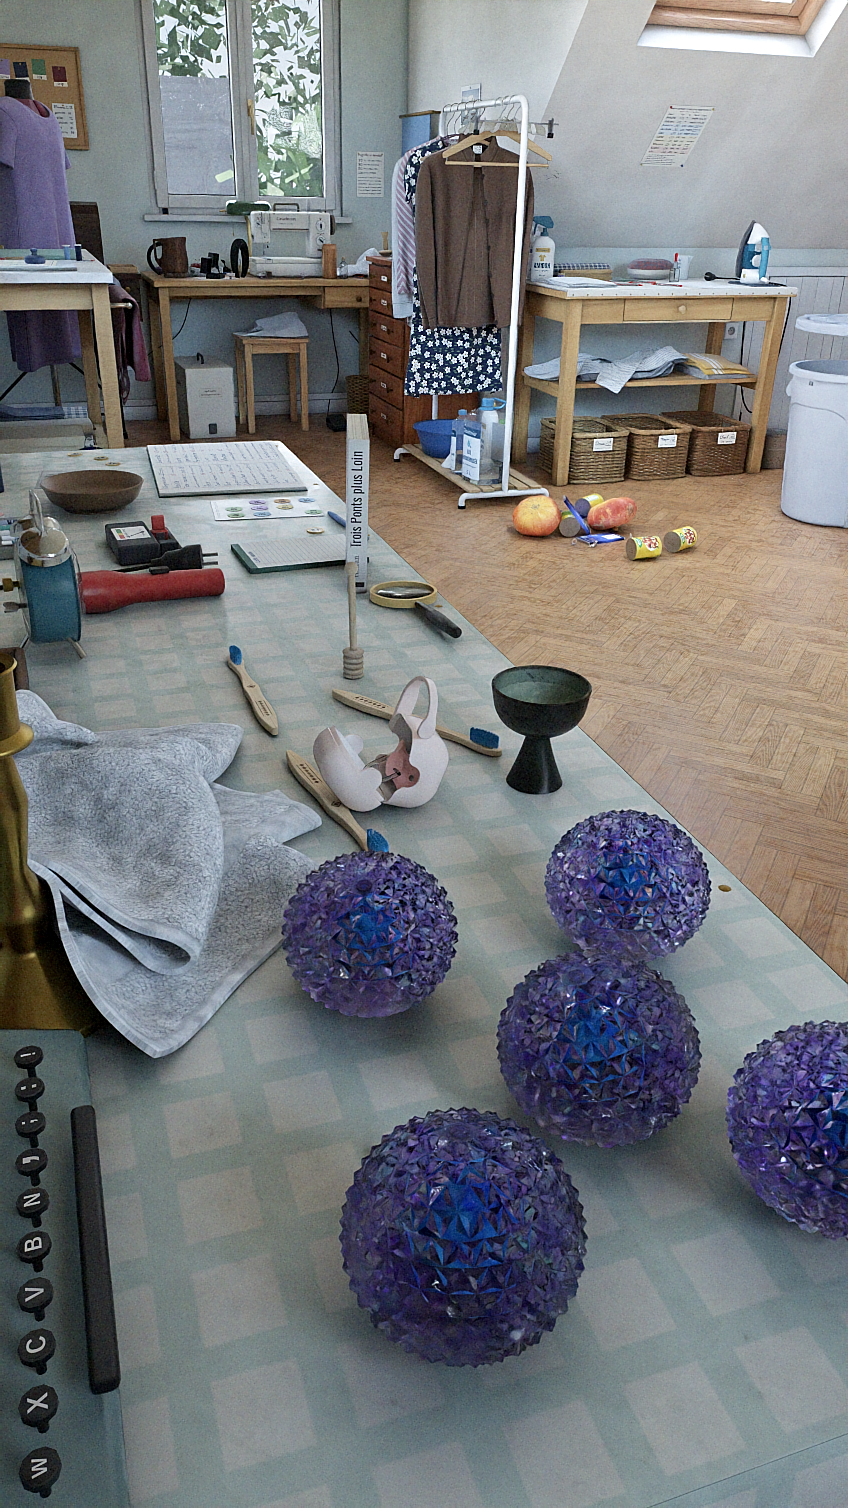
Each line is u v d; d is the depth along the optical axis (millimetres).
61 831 707
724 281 4973
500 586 3588
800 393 4191
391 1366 431
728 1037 603
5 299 3375
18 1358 403
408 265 4644
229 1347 437
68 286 3414
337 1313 451
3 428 4035
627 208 4879
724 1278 469
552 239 4963
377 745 909
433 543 4004
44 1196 448
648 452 4891
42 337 4666
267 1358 433
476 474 4464
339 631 1139
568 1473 397
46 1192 450
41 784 726
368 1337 442
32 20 5042
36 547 986
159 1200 499
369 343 5501
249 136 5538
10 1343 407
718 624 3312
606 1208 500
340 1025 605
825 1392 425
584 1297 460
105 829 697
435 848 769
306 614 1182
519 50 4413
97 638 1108
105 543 1397
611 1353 438
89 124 5290
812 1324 451
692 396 5568
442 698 995
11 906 581
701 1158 527
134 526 1383
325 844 771
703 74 4273
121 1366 429
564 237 4967
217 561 1274
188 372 5400
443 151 4247
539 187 4647
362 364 6130
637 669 2988
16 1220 456
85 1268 428
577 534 4146
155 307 5666
